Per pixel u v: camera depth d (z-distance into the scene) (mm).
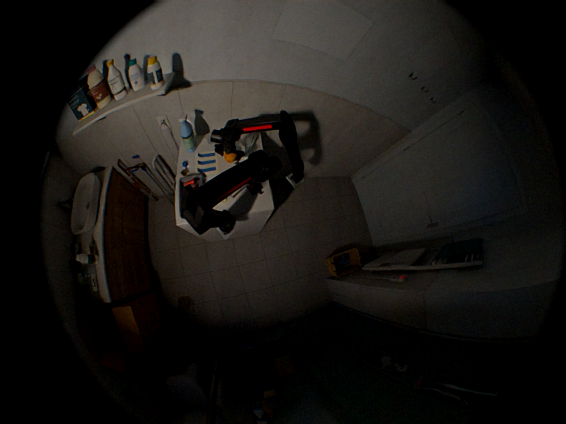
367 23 251
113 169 516
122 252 613
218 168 745
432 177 1193
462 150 810
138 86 203
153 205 1157
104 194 442
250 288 1404
